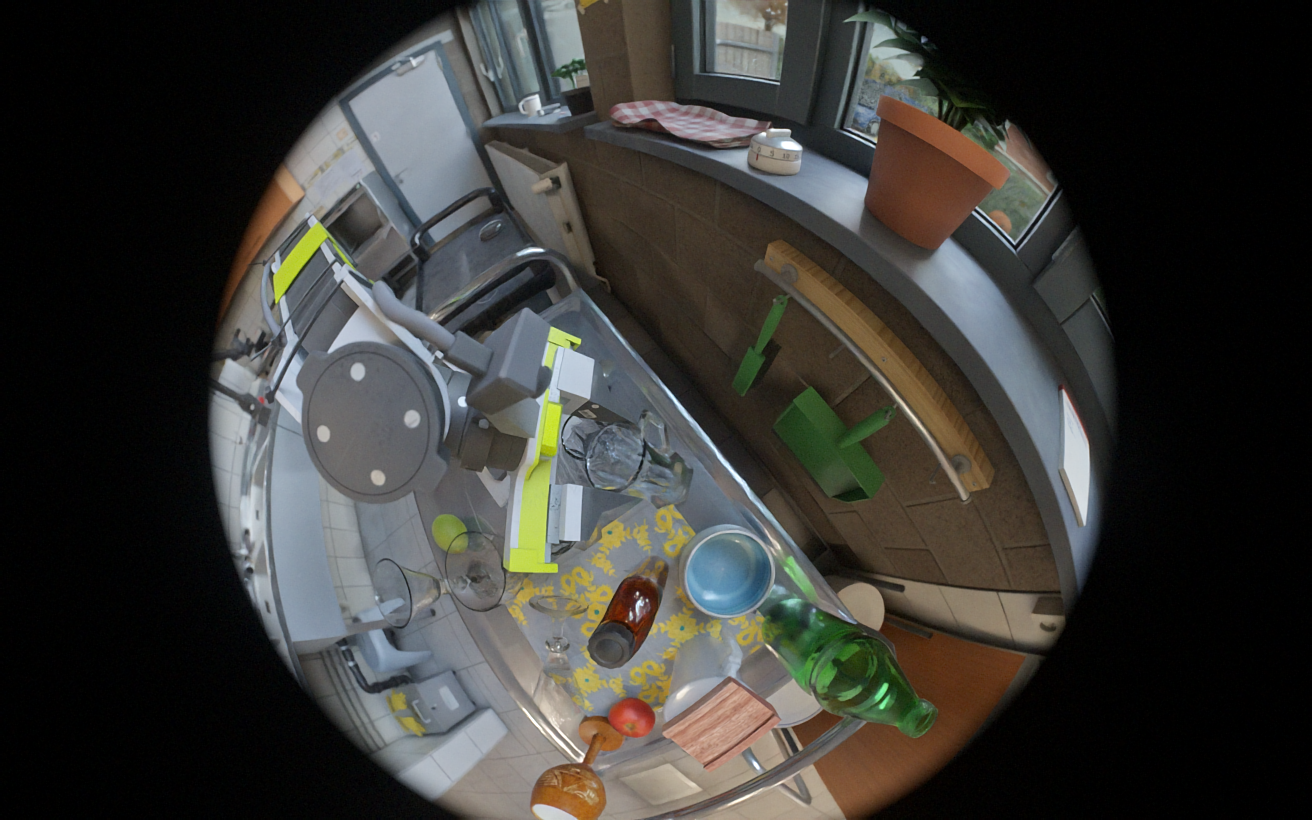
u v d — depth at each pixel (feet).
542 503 0.544
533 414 0.513
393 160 3.460
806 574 1.054
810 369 1.835
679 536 1.193
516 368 0.295
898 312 0.986
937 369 0.922
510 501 0.525
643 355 4.667
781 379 2.233
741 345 2.487
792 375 2.065
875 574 2.265
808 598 1.027
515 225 2.446
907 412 0.977
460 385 0.447
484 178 5.965
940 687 0.788
